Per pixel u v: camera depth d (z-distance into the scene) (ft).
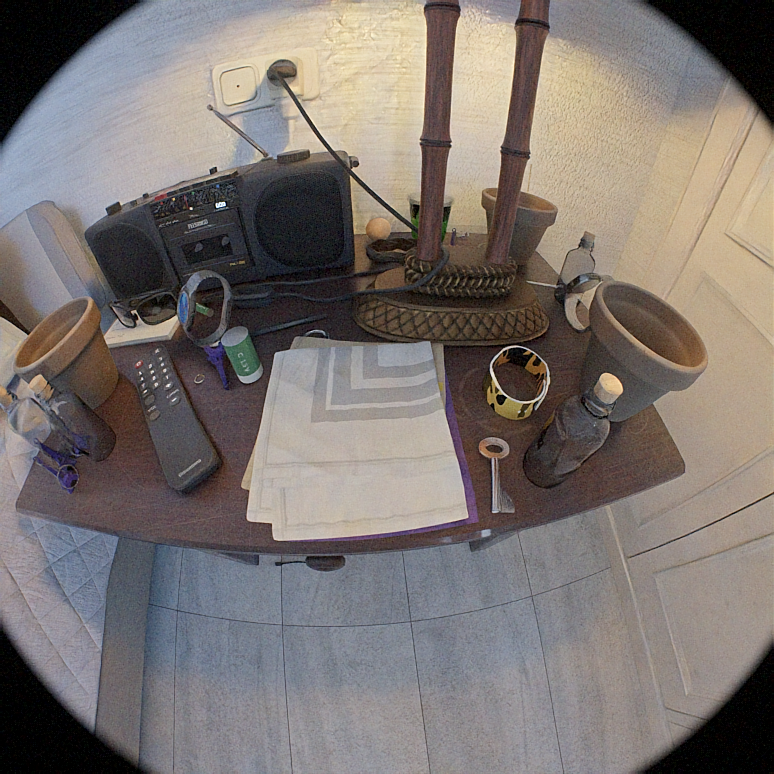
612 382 0.454
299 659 1.614
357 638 1.758
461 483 0.650
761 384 0.853
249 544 0.581
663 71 0.783
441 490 0.651
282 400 0.791
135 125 0.889
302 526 0.606
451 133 1.251
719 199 0.892
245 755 1.039
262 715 1.275
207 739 1.065
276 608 1.866
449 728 1.272
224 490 0.660
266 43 0.776
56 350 0.548
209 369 0.919
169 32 0.607
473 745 1.166
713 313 1.123
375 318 0.991
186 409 0.737
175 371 0.843
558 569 2.037
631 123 1.077
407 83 1.028
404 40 0.848
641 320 0.746
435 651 1.689
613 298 0.748
